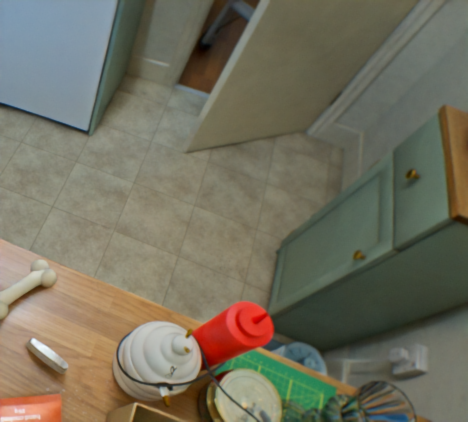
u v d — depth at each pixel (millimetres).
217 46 2289
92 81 1656
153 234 1707
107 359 563
